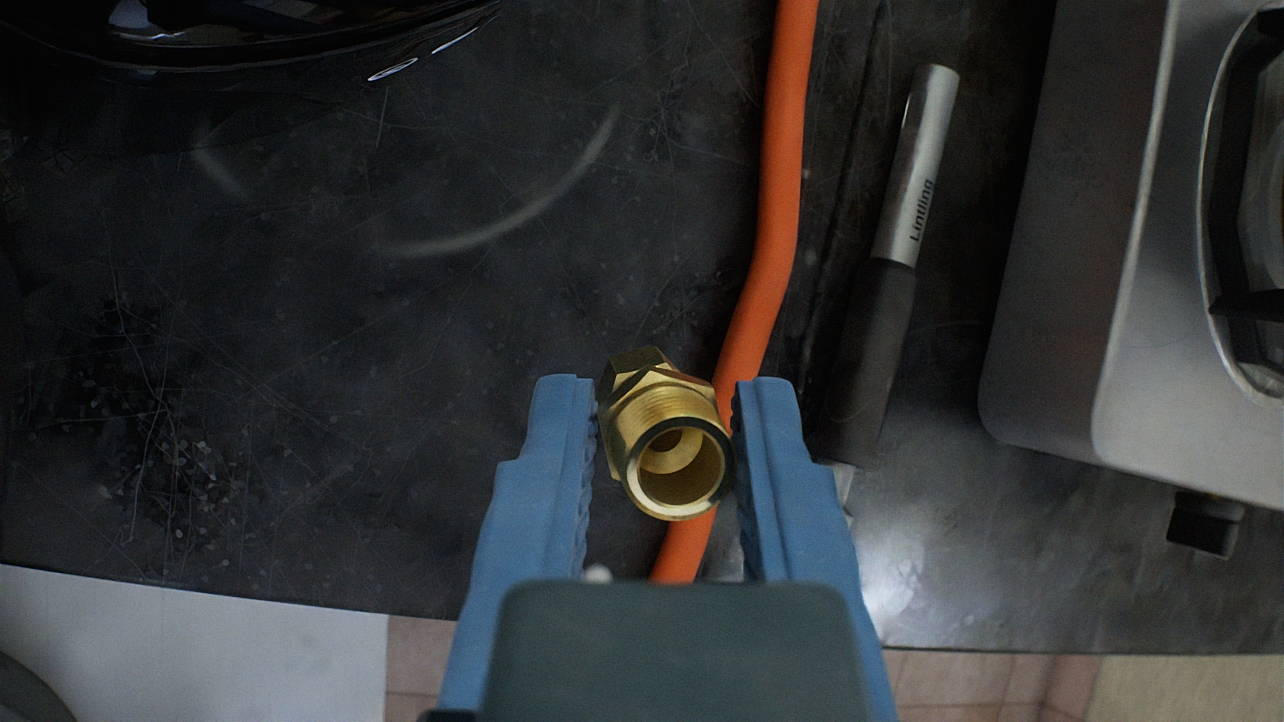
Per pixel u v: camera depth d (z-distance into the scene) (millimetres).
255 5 171
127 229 286
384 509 338
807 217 413
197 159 294
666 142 375
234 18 171
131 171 284
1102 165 410
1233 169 409
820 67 407
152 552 300
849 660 86
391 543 340
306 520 325
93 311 283
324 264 318
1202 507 495
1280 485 486
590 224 364
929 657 1740
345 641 424
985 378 442
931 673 1749
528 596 92
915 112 435
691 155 381
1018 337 431
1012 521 504
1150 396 409
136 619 377
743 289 393
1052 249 424
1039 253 430
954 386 469
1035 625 526
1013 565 509
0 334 156
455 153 335
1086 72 424
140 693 381
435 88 329
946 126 421
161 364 296
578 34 352
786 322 414
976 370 475
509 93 342
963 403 473
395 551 341
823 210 416
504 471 172
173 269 294
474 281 344
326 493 327
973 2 447
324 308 320
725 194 391
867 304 411
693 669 84
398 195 327
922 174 416
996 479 493
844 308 428
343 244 320
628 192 370
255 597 319
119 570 295
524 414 360
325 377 322
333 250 319
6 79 207
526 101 346
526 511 161
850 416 406
